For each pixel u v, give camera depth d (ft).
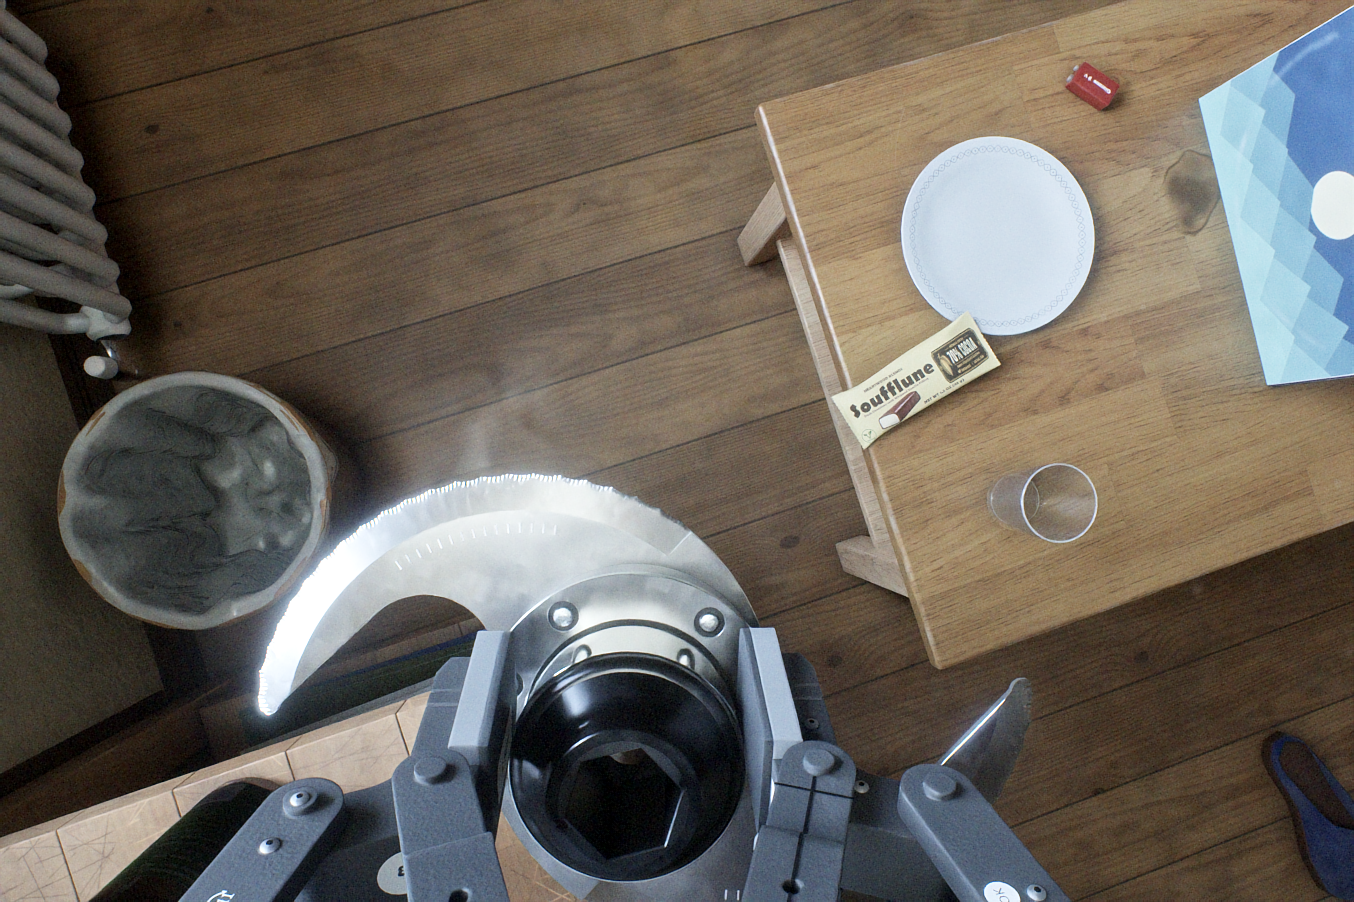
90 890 1.668
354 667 3.685
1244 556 3.225
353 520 4.120
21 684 2.978
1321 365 2.996
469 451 4.399
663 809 0.616
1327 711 4.834
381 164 4.390
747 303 4.561
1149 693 4.732
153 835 1.682
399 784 0.482
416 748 0.531
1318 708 4.829
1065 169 3.122
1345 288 2.837
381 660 3.697
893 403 3.035
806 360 4.586
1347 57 2.648
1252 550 3.229
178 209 4.286
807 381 4.583
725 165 4.568
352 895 0.475
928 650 3.141
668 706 0.595
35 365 3.652
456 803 0.471
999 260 3.128
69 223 3.408
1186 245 3.232
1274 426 3.250
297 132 4.353
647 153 4.528
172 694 3.868
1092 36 3.215
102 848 1.672
